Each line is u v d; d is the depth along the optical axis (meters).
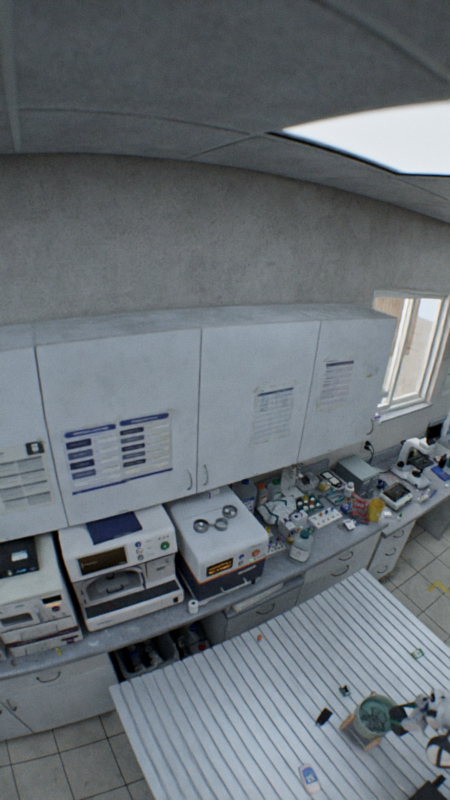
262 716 1.188
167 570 1.557
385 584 2.734
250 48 0.377
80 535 1.350
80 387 1.160
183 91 0.554
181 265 1.493
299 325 1.527
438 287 2.489
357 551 2.146
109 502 1.404
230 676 1.348
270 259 1.695
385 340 1.870
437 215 1.977
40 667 1.172
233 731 1.124
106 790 1.263
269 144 0.946
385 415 2.807
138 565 1.465
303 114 0.643
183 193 1.361
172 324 1.326
